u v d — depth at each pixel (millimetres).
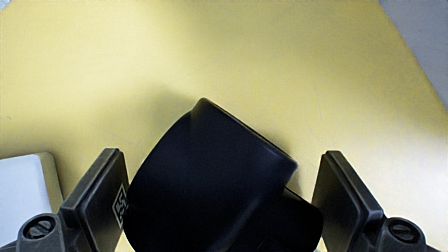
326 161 99
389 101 121
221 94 126
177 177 81
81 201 72
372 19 120
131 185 84
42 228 64
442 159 119
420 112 120
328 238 91
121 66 129
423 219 121
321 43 122
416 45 173
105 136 131
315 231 88
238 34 125
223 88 126
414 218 121
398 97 120
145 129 129
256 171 81
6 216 120
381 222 74
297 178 125
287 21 123
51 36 131
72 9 130
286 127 125
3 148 136
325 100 123
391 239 61
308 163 124
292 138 125
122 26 128
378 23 120
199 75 127
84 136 132
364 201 73
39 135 134
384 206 122
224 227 82
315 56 123
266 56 124
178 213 81
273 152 81
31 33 132
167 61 127
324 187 99
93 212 76
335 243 85
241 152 80
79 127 132
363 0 120
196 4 126
